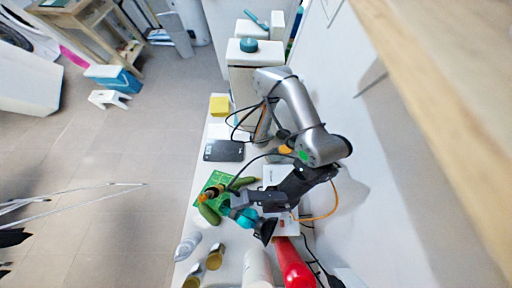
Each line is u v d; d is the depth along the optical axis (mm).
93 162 1444
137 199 1319
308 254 501
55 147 1490
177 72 2074
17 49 1526
